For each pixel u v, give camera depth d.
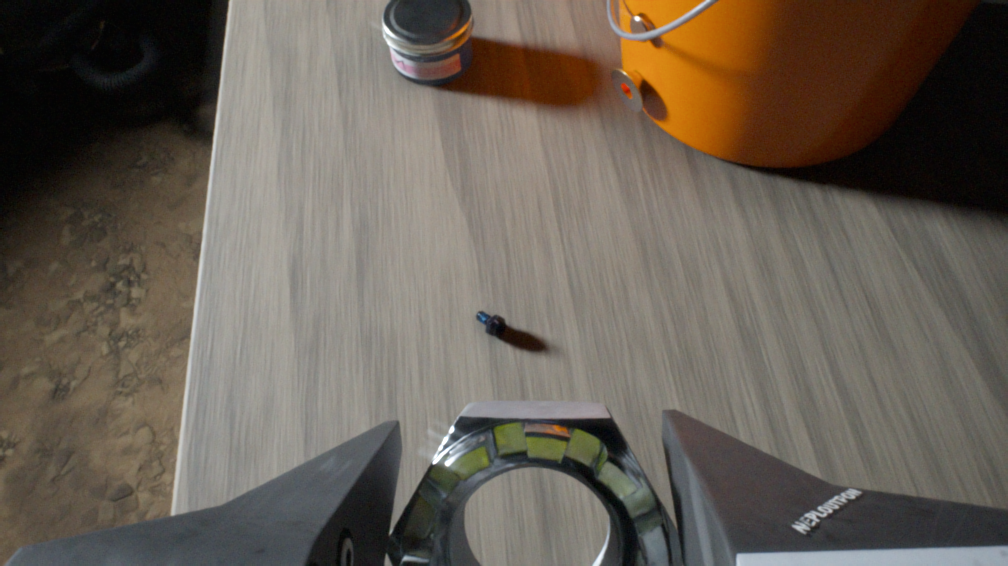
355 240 0.502
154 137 1.519
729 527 0.097
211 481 0.424
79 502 1.153
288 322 0.473
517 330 0.464
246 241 0.505
